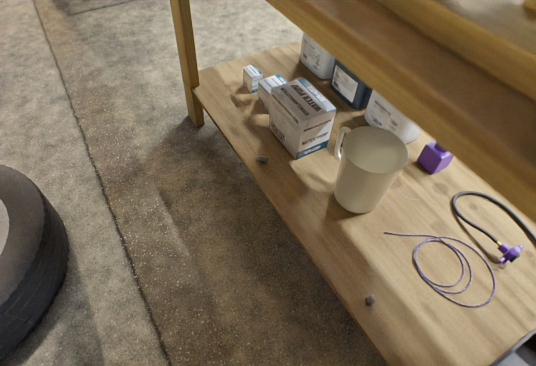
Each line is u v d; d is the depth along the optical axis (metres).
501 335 0.792
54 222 1.025
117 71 1.703
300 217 0.977
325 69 1.324
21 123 1.470
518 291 0.856
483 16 0.390
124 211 1.213
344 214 0.985
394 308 0.826
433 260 0.904
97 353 0.936
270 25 1.998
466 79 0.380
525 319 0.815
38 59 1.755
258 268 1.096
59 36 1.888
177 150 1.392
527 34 0.368
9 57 1.761
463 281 0.870
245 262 1.107
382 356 0.763
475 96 0.362
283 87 1.071
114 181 1.292
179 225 1.184
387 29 0.441
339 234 0.946
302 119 0.985
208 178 1.309
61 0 2.139
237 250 1.132
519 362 0.755
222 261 1.108
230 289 1.053
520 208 0.398
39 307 0.939
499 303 0.837
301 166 1.090
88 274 1.071
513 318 0.816
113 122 1.483
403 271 0.884
